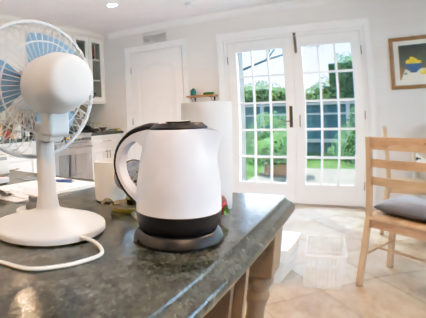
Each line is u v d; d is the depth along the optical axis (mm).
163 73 5133
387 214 1782
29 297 397
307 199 3830
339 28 3488
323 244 2574
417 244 2259
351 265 2095
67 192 1020
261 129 4231
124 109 5614
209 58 4652
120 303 377
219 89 4555
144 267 476
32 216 643
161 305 366
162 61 5133
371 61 3251
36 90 586
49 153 661
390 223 1671
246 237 567
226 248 518
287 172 4011
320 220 3199
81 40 5439
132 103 5511
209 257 490
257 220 641
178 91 4984
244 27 4298
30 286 427
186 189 523
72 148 4700
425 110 2921
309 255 1911
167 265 477
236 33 4356
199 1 4059
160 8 4372
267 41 4113
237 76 4414
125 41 5550
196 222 522
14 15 4462
